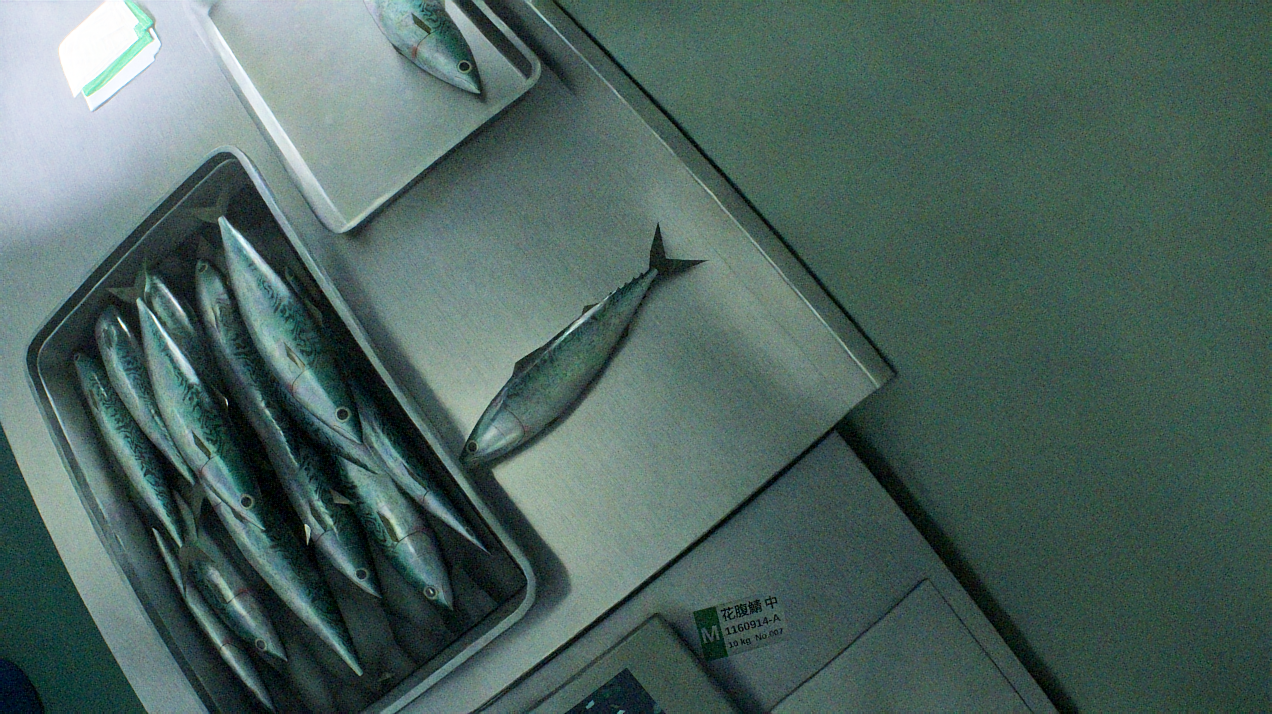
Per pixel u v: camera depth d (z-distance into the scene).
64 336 0.799
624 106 0.720
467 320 0.812
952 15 0.300
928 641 0.823
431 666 0.721
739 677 0.838
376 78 0.864
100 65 0.892
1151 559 0.447
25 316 0.852
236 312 0.791
